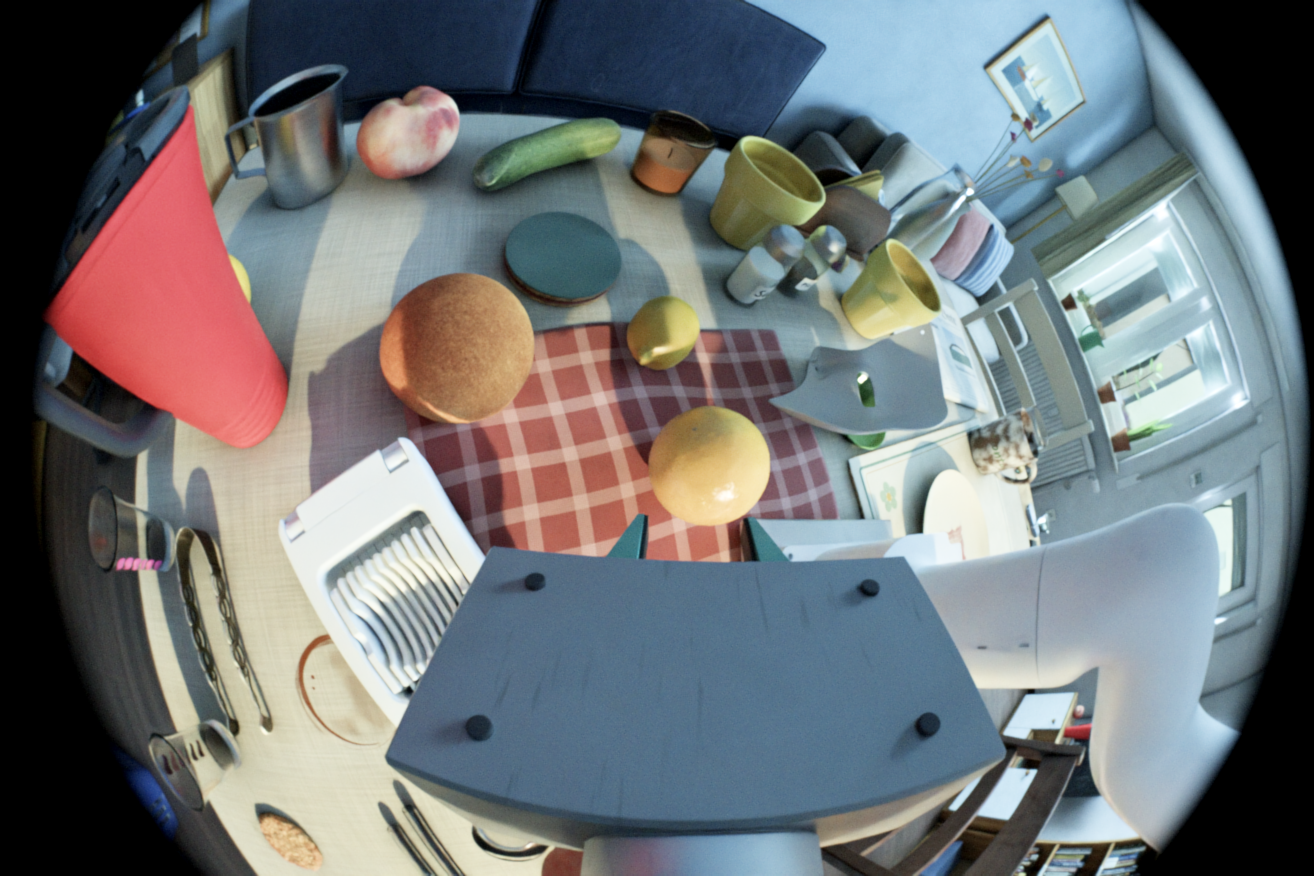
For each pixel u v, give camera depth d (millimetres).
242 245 174
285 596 150
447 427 226
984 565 169
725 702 74
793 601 101
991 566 163
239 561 138
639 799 53
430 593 169
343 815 110
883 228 444
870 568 112
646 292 323
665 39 667
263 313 180
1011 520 521
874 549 236
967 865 776
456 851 134
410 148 218
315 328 200
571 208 320
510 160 269
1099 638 84
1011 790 940
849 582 107
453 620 89
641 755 62
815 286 432
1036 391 1800
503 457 237
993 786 326
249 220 179
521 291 273
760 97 888
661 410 294
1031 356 1803
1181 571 53
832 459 354
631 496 264
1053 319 1681
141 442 60
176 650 83
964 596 164
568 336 280
